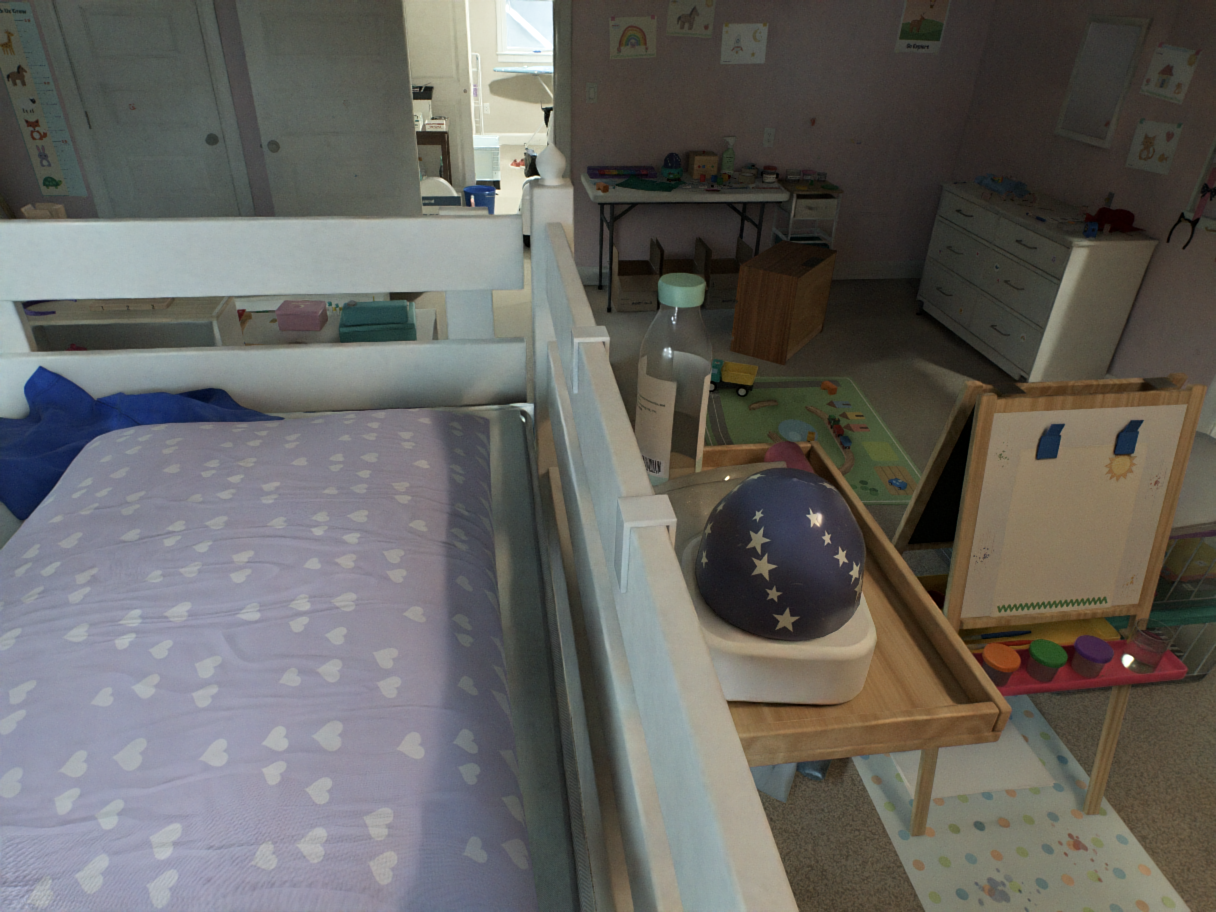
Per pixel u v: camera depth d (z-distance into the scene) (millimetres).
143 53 4423
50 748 423
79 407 985
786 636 498
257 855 388
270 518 592
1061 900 1873
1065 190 4380
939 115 5202
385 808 416
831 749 499
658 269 4954
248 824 397
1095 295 3880
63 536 578
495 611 586
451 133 6572
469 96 6450
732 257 5507
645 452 683
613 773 556
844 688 513
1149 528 1790
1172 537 2070
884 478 3426
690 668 342
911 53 4979
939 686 545
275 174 4624
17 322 953
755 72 4909
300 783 416
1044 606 1818
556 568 1045
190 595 512
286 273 950
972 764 2189
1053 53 4419
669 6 4653
